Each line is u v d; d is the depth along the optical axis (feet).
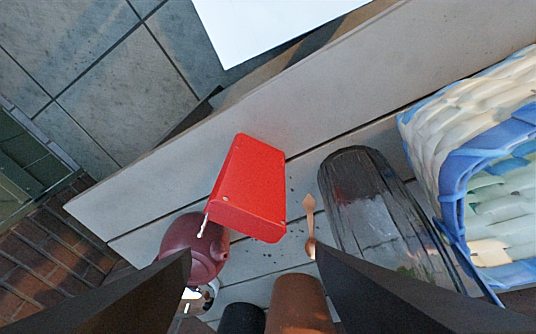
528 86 0.462
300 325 0.990
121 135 3.793
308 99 0.780
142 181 1.032
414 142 0.625
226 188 0.576
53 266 3.283
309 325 0.990
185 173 0.987
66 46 3.166
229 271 1.303
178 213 1.111
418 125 0.622
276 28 0.925
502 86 0.510
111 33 3.028
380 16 0.651
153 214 1.132
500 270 0.616
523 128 0.386
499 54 0.663
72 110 3.648
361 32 0.670
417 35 0.660
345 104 0.776
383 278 0.235
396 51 0.685
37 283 3.068
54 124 3.809
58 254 3.391
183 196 1.054
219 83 3.217
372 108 0.774
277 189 0.669
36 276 3.095
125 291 0.229
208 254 0.949
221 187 0.571
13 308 2.793
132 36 3.021
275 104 0.799
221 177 0.611
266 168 0.735
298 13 0.893
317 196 0.980
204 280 1.018
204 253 0.941
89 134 3.847
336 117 0.802
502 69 0.558
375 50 0.689
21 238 3.124
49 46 3.188
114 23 2.965
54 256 3.342
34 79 3.456
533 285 1.124
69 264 3.453
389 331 0.213
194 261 0.942
